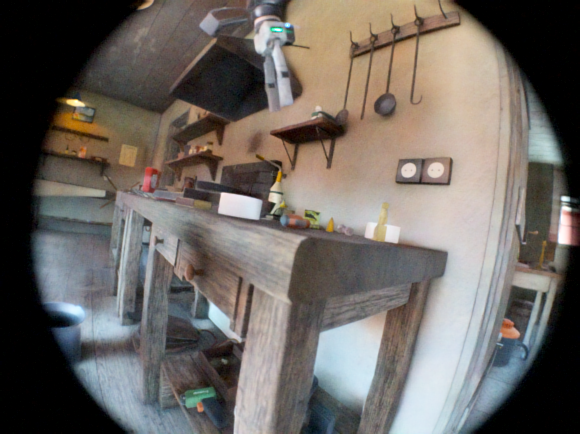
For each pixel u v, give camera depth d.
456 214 0.689
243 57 1.020
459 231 0.678
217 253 0.368
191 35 1.999
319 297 0.282
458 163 0.697
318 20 1.263
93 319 1.338
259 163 1.410
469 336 0.610
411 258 0.474
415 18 0.830
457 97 0.710
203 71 1.487
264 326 0.315
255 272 0.289
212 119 1.850
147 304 0.825
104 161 3.569
